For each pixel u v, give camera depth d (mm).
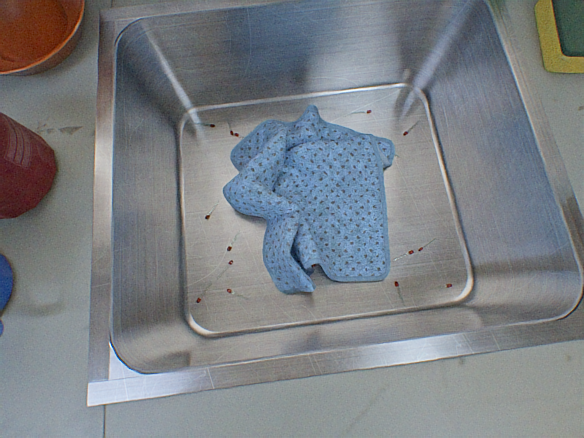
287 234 421
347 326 397
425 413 277
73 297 305
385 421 276
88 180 334
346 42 454
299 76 505
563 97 352
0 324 272
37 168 304
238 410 279
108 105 354
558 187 324
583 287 301
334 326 410
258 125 525
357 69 506
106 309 299
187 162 518
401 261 475
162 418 278
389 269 467
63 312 301
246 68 476
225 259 478
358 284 467
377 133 527
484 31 392
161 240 419
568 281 314
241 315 458
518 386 281
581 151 336
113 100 355
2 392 285
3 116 282
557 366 285
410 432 273
